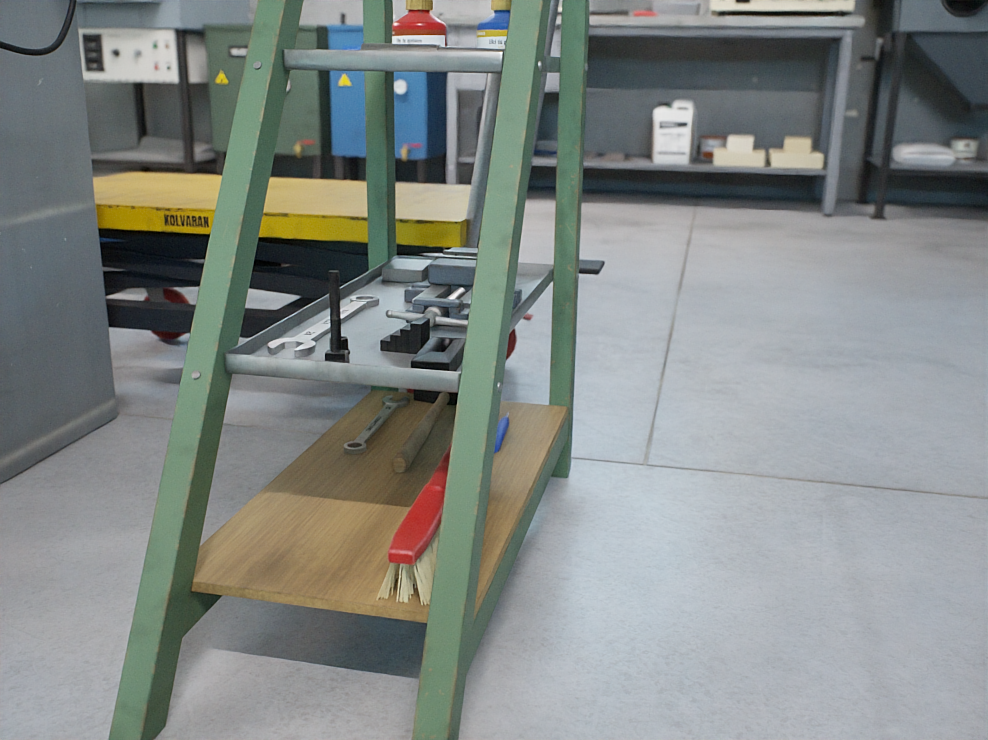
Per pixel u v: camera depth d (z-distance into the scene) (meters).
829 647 1.112
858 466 1.625
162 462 1.599
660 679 1.049
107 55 4.828
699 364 2.177
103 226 1.761
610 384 2.030
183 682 1.032
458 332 1.177
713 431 1.774
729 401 1.936
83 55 4.855
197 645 1.098
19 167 1.490
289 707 0.994
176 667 0.973
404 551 0.934
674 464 1.622
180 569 0.966
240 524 1.115
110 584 1.223
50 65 1.538
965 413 1.888
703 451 1.680
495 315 0.958
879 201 4.366
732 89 4.982
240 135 1.063
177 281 1.859
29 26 1.485
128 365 2.108
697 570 1.279
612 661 1.079
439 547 0.912
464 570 0.902
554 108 5.202
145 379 2.017
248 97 1.073
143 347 2.243
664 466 1.616
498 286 0.965
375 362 1.052
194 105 5.639
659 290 2.904
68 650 1.085
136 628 0.946
